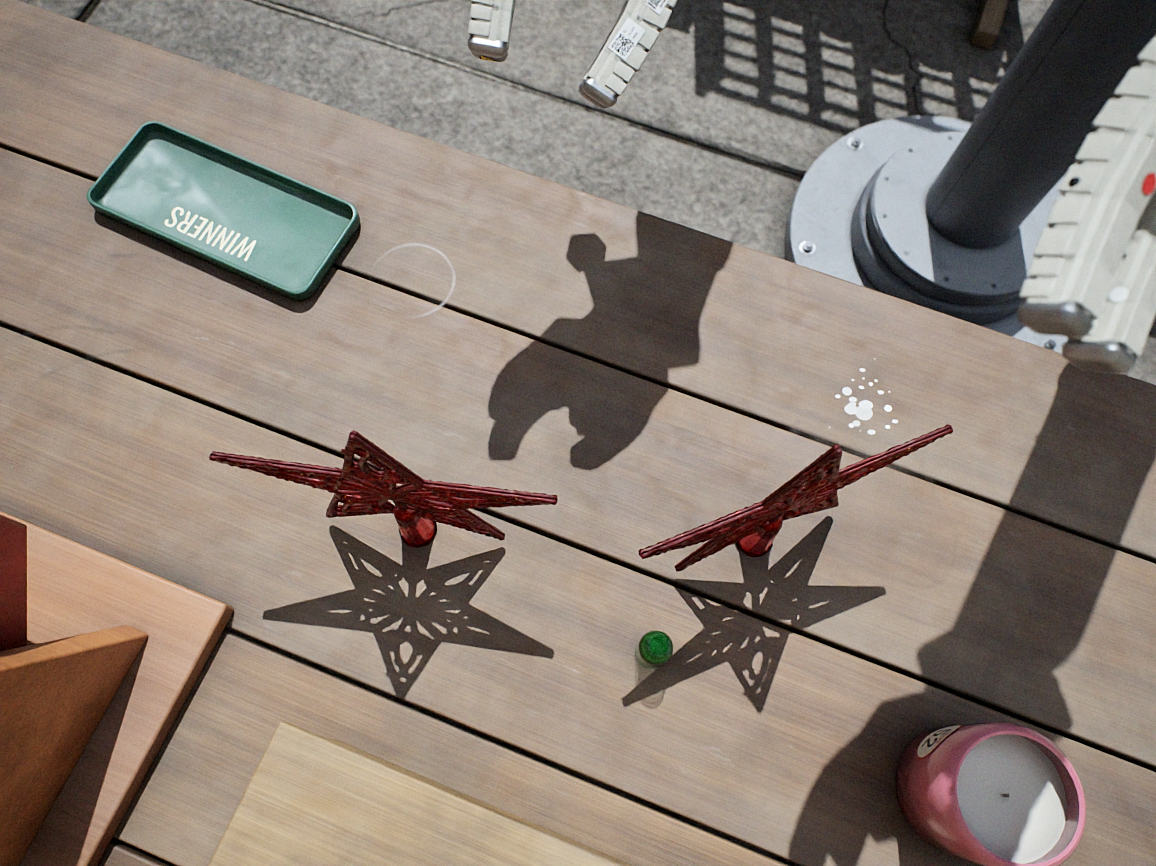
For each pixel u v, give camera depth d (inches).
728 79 66.27
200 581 23.51
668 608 23.50
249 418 25.26
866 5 69.14
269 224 27.22
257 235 27.07
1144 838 21.76
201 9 67.68
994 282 54.22
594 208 27.83
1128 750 22.47
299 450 24.84
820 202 60.39
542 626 23.27
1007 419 25.59
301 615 23.25
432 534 23.89
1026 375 26.09
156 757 21.97
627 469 24.84
